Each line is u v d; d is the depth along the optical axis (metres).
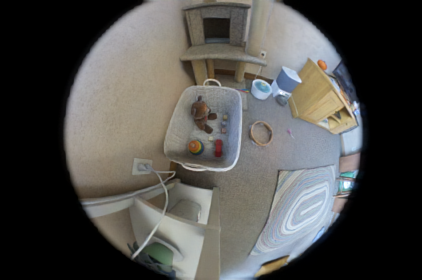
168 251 0.071
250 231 0.372
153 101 0.303
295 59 0.376
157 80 0.286
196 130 0.659
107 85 0.089
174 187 0.447
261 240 0.299
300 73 0.435
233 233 0.381
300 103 0.530
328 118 0.503
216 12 0.142
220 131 0.645
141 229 0.110
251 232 0.366
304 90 0.446
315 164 0.477
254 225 0.391
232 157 0.404
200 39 0.325
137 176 0.238
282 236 0.263
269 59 0.523
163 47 0.225
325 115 0.366
